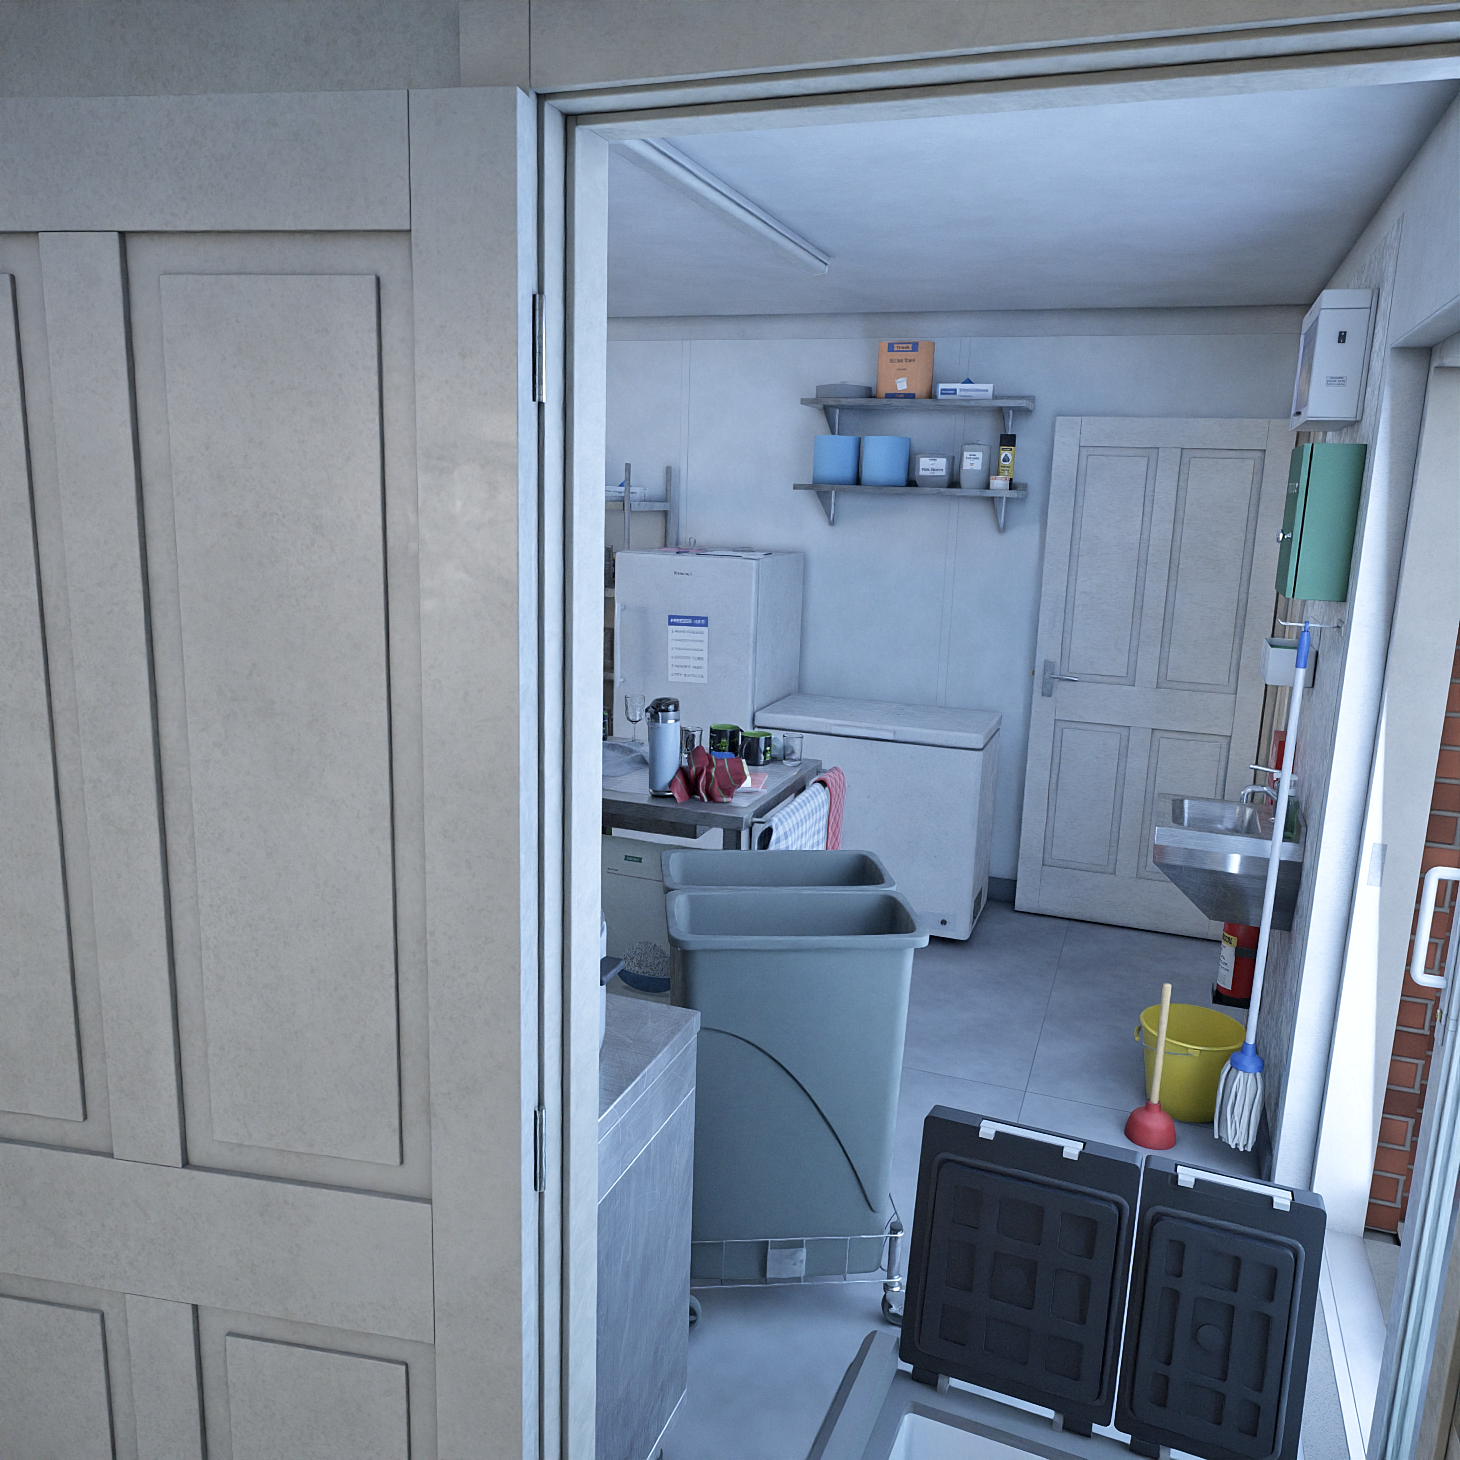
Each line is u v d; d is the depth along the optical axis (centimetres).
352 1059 115.7
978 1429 174.7
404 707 108.1
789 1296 253.3
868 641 507.2
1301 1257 160.9
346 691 108.1
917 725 445.4
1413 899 263.5
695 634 462.0
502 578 102.9
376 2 103.4
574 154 103.5
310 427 103.8
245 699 110.1
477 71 99.7
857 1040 230.3
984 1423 174.3
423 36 102.4
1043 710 473.9
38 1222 126.3
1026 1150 175.5
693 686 466.5
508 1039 111.7
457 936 110.5
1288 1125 286.1
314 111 98.1
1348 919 273.1
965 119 230.3
